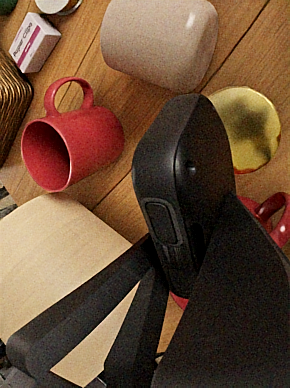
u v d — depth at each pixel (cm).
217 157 6.3
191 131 5.9
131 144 29.5
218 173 6.2
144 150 5.9
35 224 25.8
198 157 5.6
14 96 36.6
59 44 34.0
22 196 50.2
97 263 22.5
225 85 20.5
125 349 6.9
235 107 17.5
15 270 22.5
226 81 20.3
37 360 5.3
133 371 6.0
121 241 26.9
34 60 34.8
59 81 26.3
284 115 17.1
